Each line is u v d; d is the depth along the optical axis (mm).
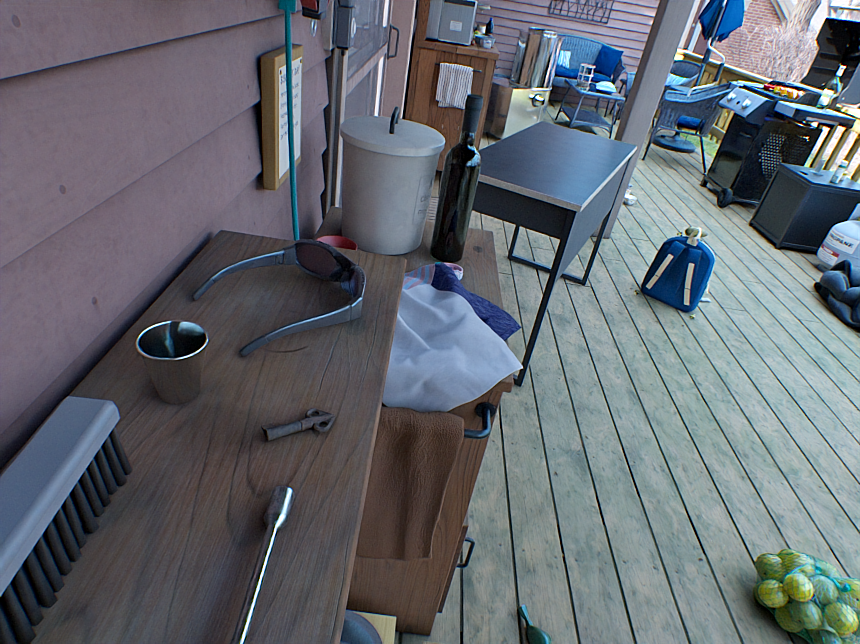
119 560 310
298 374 468
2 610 257
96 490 325
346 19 1089
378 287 612
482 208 1882
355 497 370
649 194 4509
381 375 483
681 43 7220
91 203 407
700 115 5094
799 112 3815
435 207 3535
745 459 1940
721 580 1506
